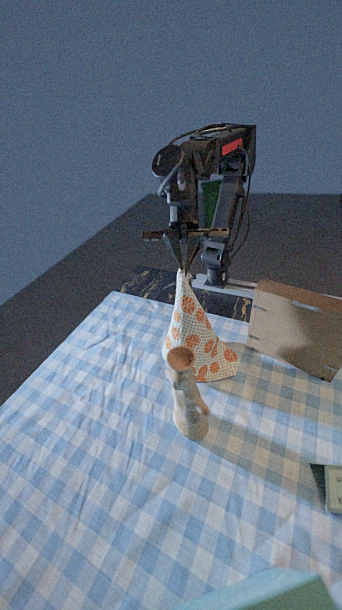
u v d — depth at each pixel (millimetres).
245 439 477
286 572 259
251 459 452
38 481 469
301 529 376
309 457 443
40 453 506
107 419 541
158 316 764
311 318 464
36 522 423
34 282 2465
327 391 526
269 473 433
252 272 2134
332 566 344
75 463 484
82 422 544
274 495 410
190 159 439
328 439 460
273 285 500
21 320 2045
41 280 2476
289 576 229
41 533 411
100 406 566
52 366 670
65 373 648
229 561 360
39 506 439
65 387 616
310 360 533
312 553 356
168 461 466
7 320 2069
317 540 365
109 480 455
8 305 2228
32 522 423
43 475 475
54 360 685
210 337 546
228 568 355
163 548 379
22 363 1697
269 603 185
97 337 730
